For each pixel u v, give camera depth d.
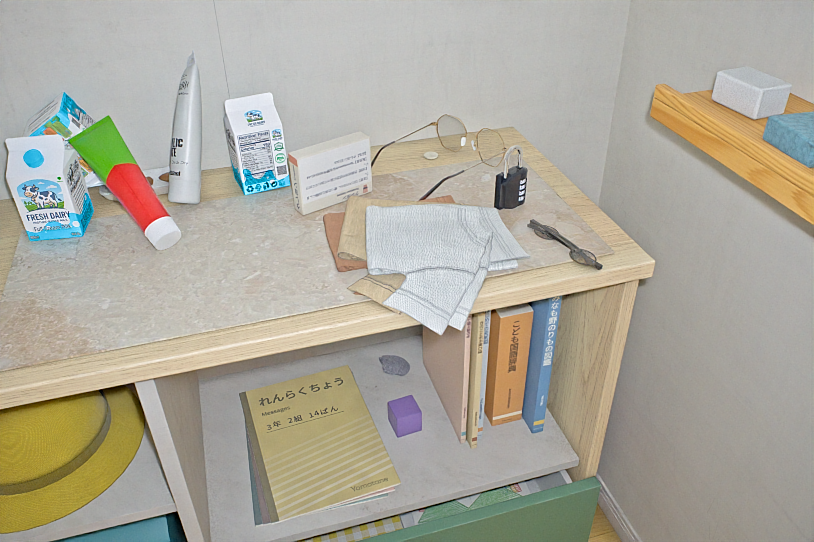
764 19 0.757
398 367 1.120
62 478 0.801
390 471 0.956
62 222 0.782
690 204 0.940
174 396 0.797
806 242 0.756
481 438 1.016
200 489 0.878
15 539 0.758
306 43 0.888
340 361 1.158
